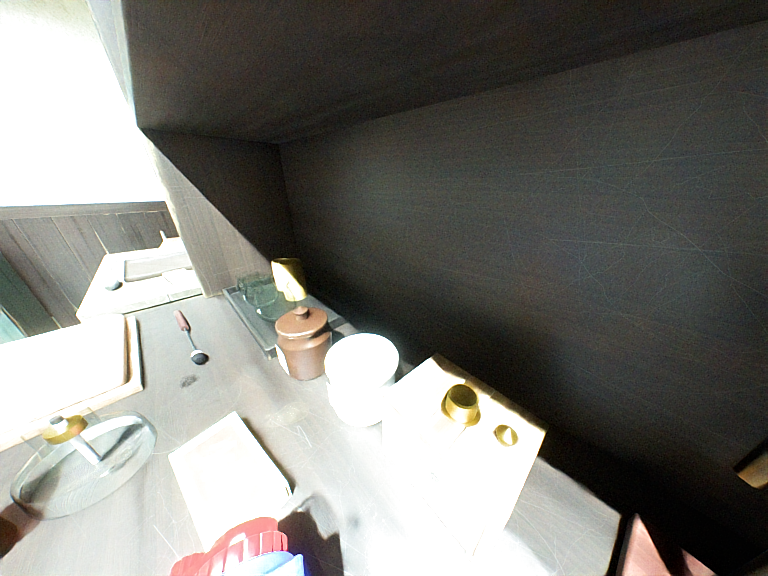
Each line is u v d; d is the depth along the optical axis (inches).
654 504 7.83
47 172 46.13
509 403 7.43
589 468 8.80
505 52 5.83
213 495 7.22
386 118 11.80
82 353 12.54
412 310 14.90
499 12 4.47
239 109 10.90
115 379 11.19
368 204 14.81
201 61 6.50
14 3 39.08
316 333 11.81
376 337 11.34
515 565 6.54
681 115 5.62
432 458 6.45
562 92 6.97
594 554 6.75
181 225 18.12
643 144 6.17
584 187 7.26
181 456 8.23
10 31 39.55
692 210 5.93
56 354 12.44
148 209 57.59
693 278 6.26
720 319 6.15
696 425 7.10
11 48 40.03
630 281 7.17
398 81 7.61
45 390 10.34
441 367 8.83
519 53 5.87
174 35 5.34
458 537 6.63
